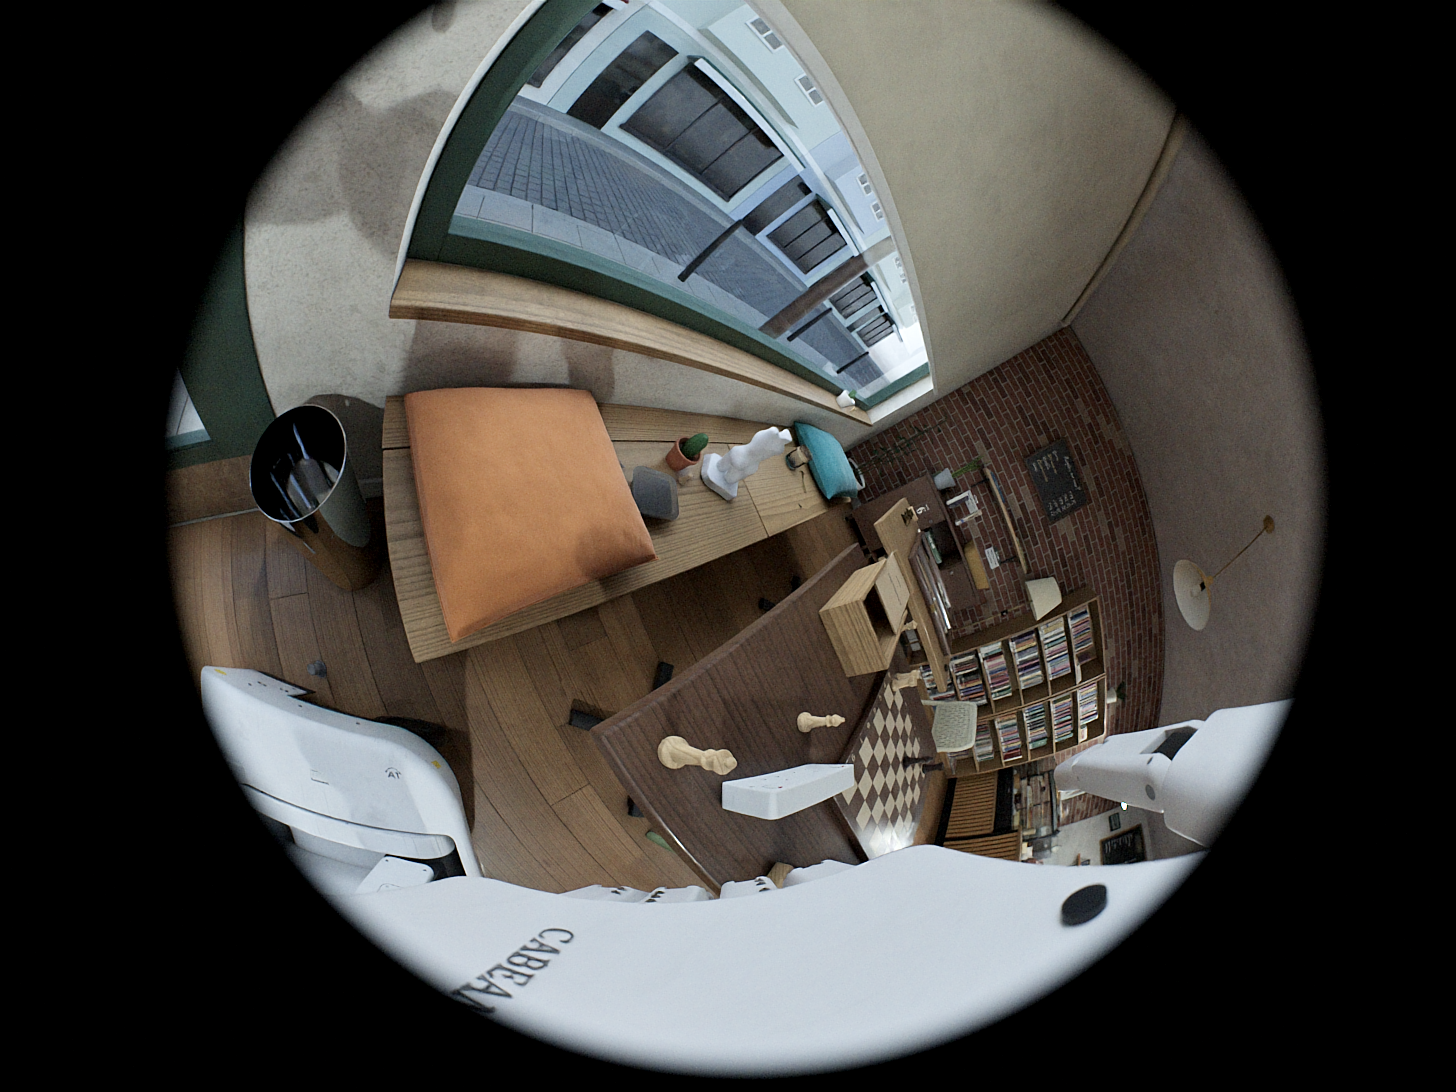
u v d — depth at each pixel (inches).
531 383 23.07
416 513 14.06
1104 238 20.41
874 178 13.63
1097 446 69.63
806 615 18.64
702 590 52.03
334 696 9.07
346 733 5.26
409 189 4.71
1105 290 40.24
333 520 8.99
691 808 8.10
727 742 10.74
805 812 11.10
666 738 9.05
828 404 62.08
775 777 10.28
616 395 31.20
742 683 12.84
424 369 14.69
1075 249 24.03
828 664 18.08
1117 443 64.22
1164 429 39.14
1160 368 32.59
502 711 22.81
